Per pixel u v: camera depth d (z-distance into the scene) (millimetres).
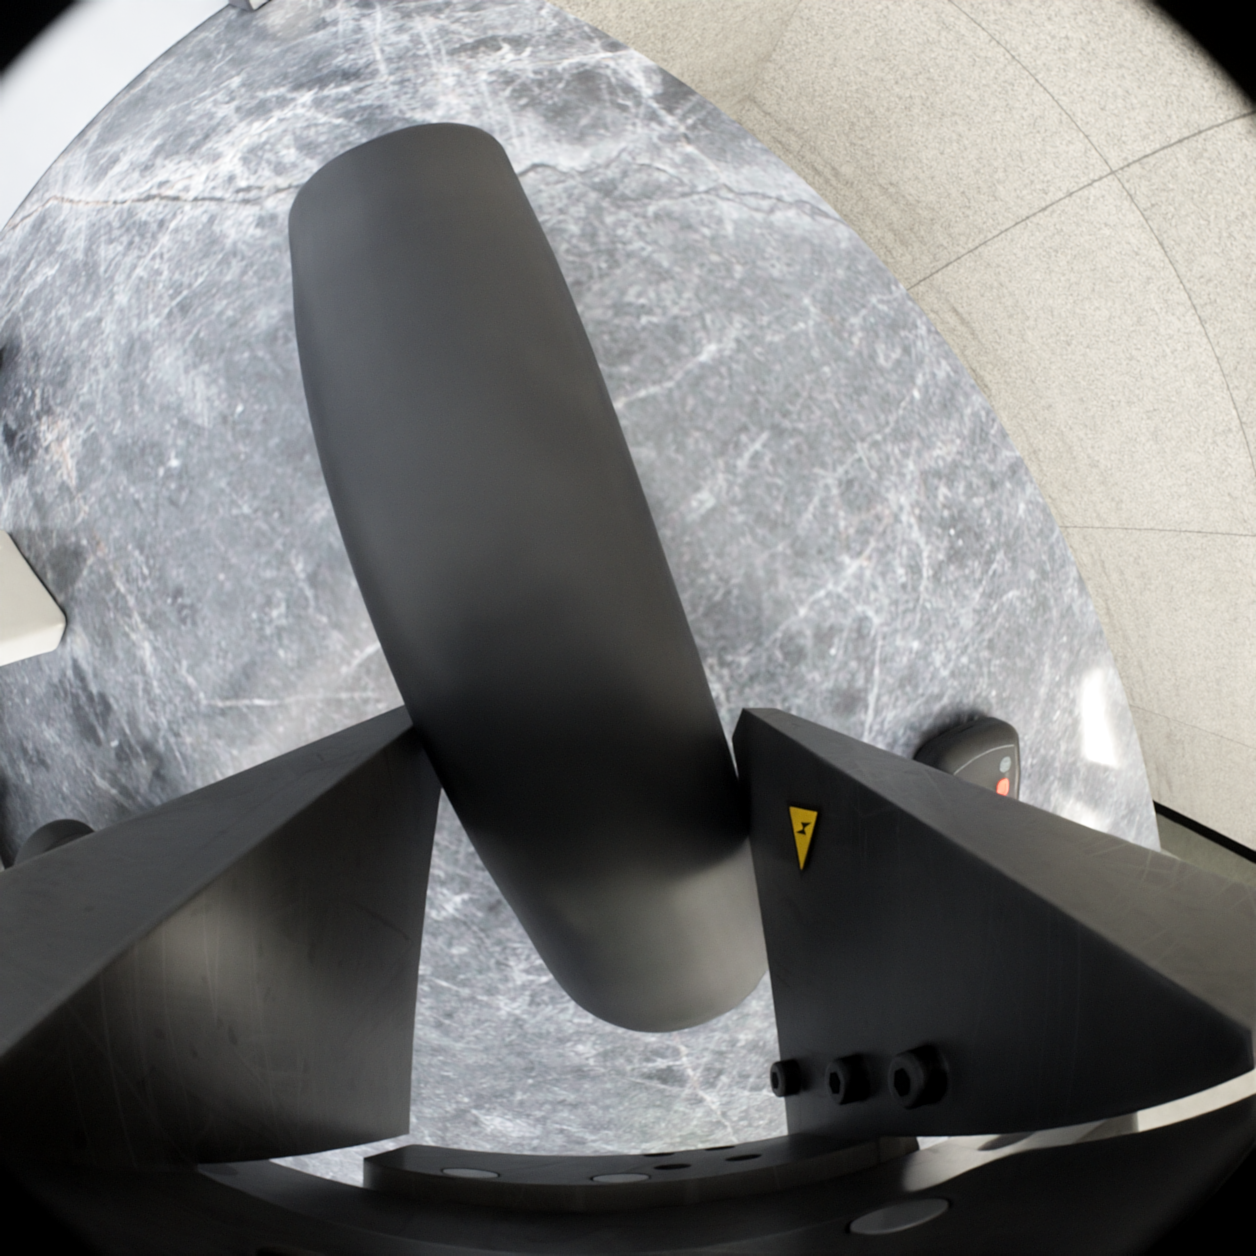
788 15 453
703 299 120
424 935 135
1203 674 737
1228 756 734
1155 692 936
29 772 113
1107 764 158
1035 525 139
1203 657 717
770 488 128
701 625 131
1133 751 160
